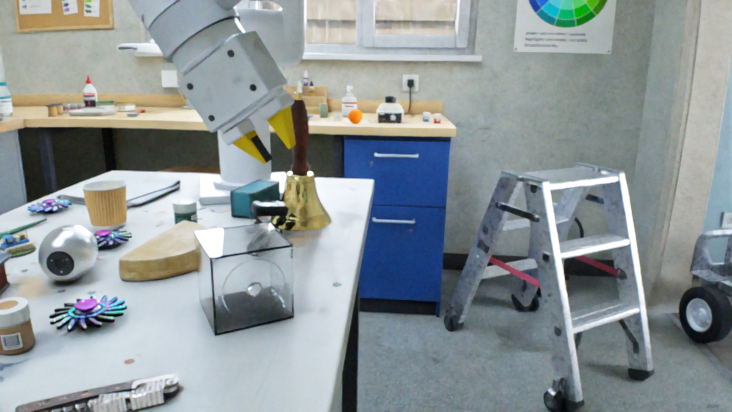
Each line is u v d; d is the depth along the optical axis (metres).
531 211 1.758
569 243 1.810
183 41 0.411
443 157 2.126
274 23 0.863
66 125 2.183
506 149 2.712
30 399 0.354
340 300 0.522
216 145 2.826
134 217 0.794
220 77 0.434
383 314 2.372
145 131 2.834
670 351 2.080
